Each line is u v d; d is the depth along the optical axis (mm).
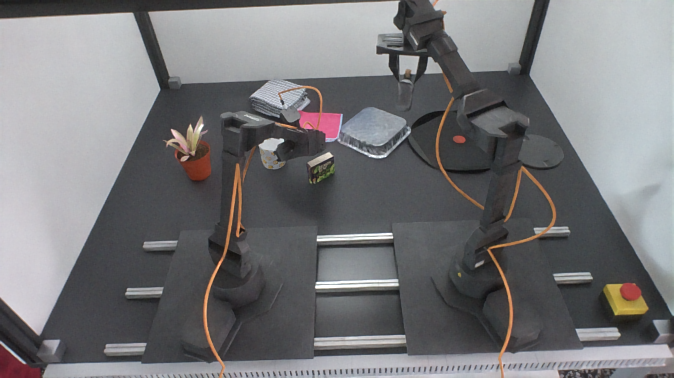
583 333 1018
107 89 1439
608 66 1284
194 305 1097
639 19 1141
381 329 1063
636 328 1040
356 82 1840
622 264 1166
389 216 1315
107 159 1424
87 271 1214
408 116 1660
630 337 1025
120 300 1145
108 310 1126
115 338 1071
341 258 1214
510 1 1666
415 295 1094
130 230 1313
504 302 1011
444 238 1215
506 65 1847
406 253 1185
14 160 1022
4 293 977
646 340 1018
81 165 1282
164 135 1633
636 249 1189
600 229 1251
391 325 1069
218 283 1041
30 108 1081
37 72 1110
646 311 1069
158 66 1784
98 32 1397
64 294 1164
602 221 1271
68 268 1205
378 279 1162
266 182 1437
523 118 839
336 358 1020
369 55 1808
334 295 1133
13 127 1022
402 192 1382
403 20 957
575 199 1335
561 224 1269
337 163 1489
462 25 1727
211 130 1644
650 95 1112
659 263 1102
